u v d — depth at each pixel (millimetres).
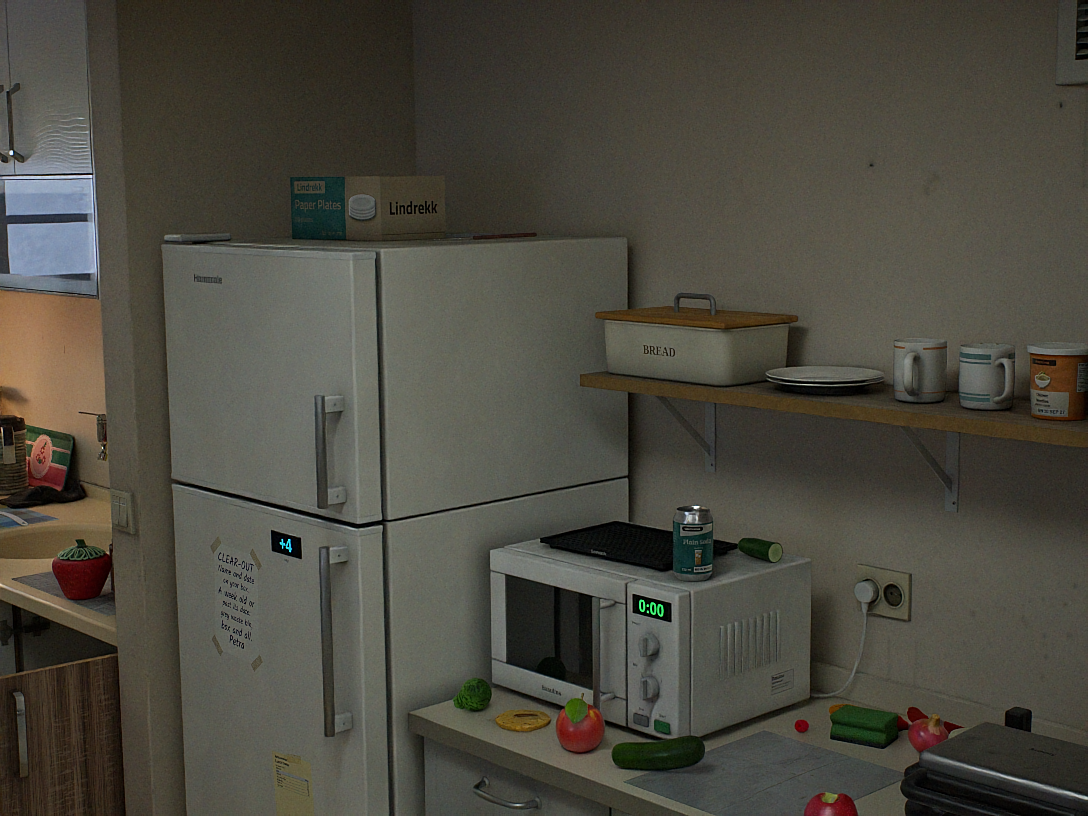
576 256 3074
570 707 2642
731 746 2674
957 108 2654
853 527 2893
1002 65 2587
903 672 2847
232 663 3132
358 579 2803
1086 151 2499
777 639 2794
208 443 3113
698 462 3146
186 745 3294
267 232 3426
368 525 2819
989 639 2713
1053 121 2534
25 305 5159
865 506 2869
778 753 2640
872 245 2802
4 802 3325
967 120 2643
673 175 3117
